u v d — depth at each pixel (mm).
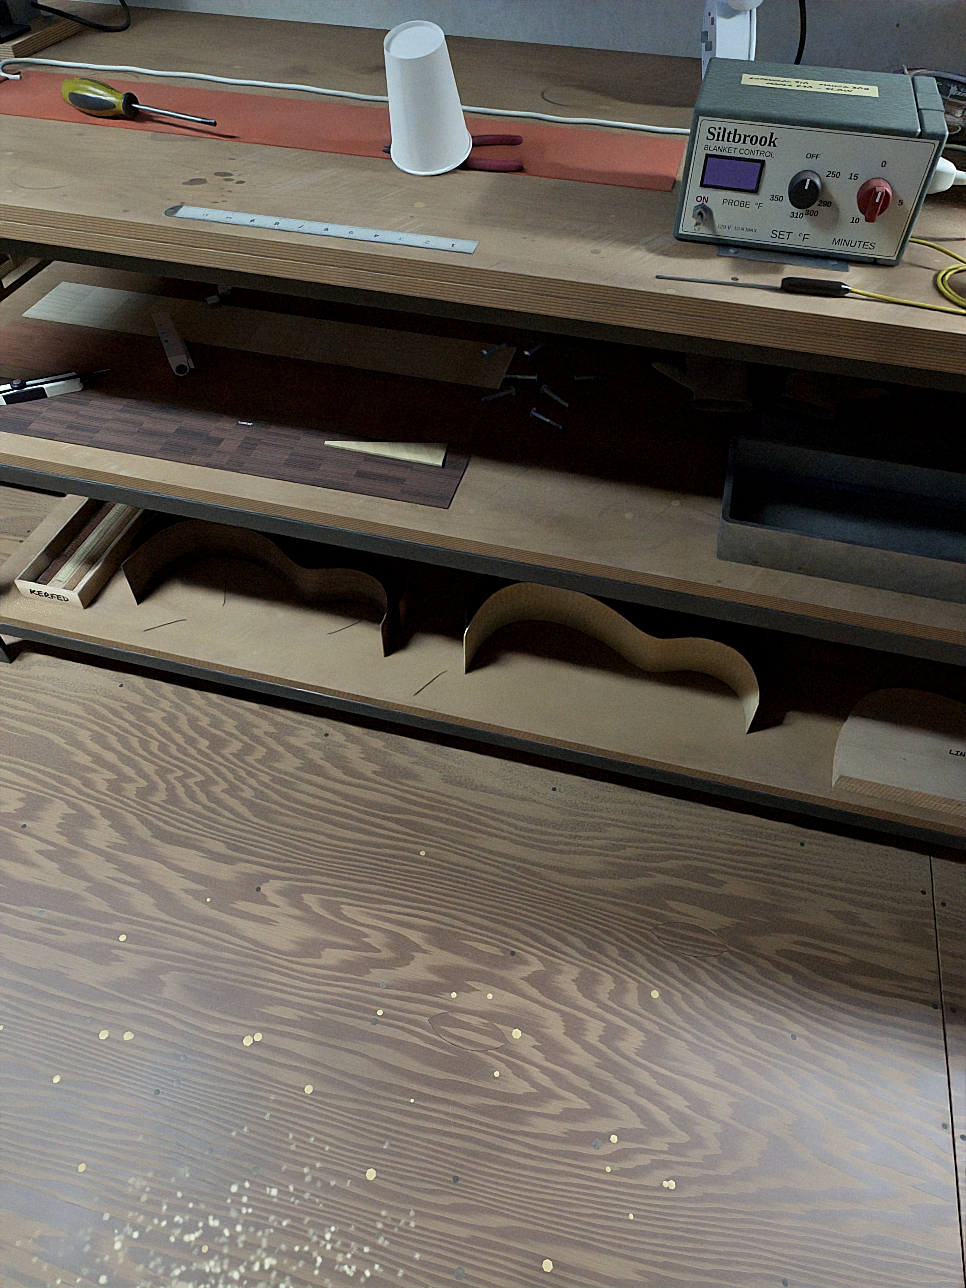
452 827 1398
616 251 812
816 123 727
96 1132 1105
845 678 1433
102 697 1563
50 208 859
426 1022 1199
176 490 1151
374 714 1426
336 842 1378
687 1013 1211
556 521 1105
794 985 1239
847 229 780
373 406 1265
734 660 1377
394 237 823
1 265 1586
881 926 1298
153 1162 1084
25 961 1247
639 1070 1162
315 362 1345
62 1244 1027
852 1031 1198
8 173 914
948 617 1003
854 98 759
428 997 1221
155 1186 1067
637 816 1416
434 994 1224
